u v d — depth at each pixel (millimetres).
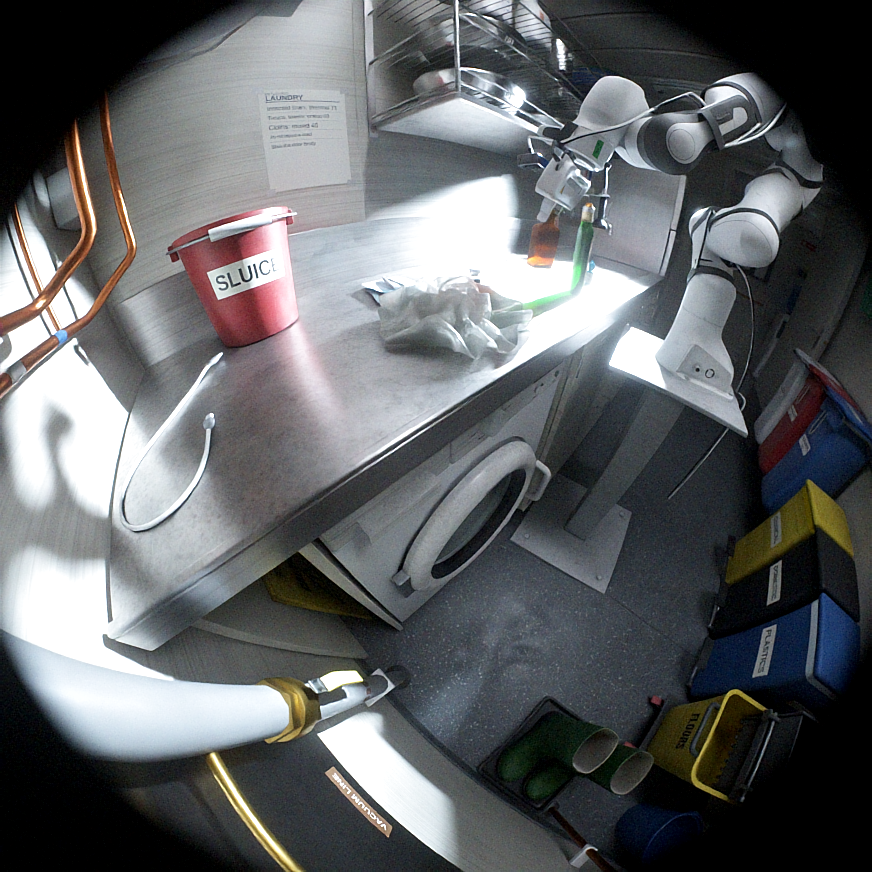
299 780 123
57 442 113
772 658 274
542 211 379
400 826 128
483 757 498
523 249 1074
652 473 1261
